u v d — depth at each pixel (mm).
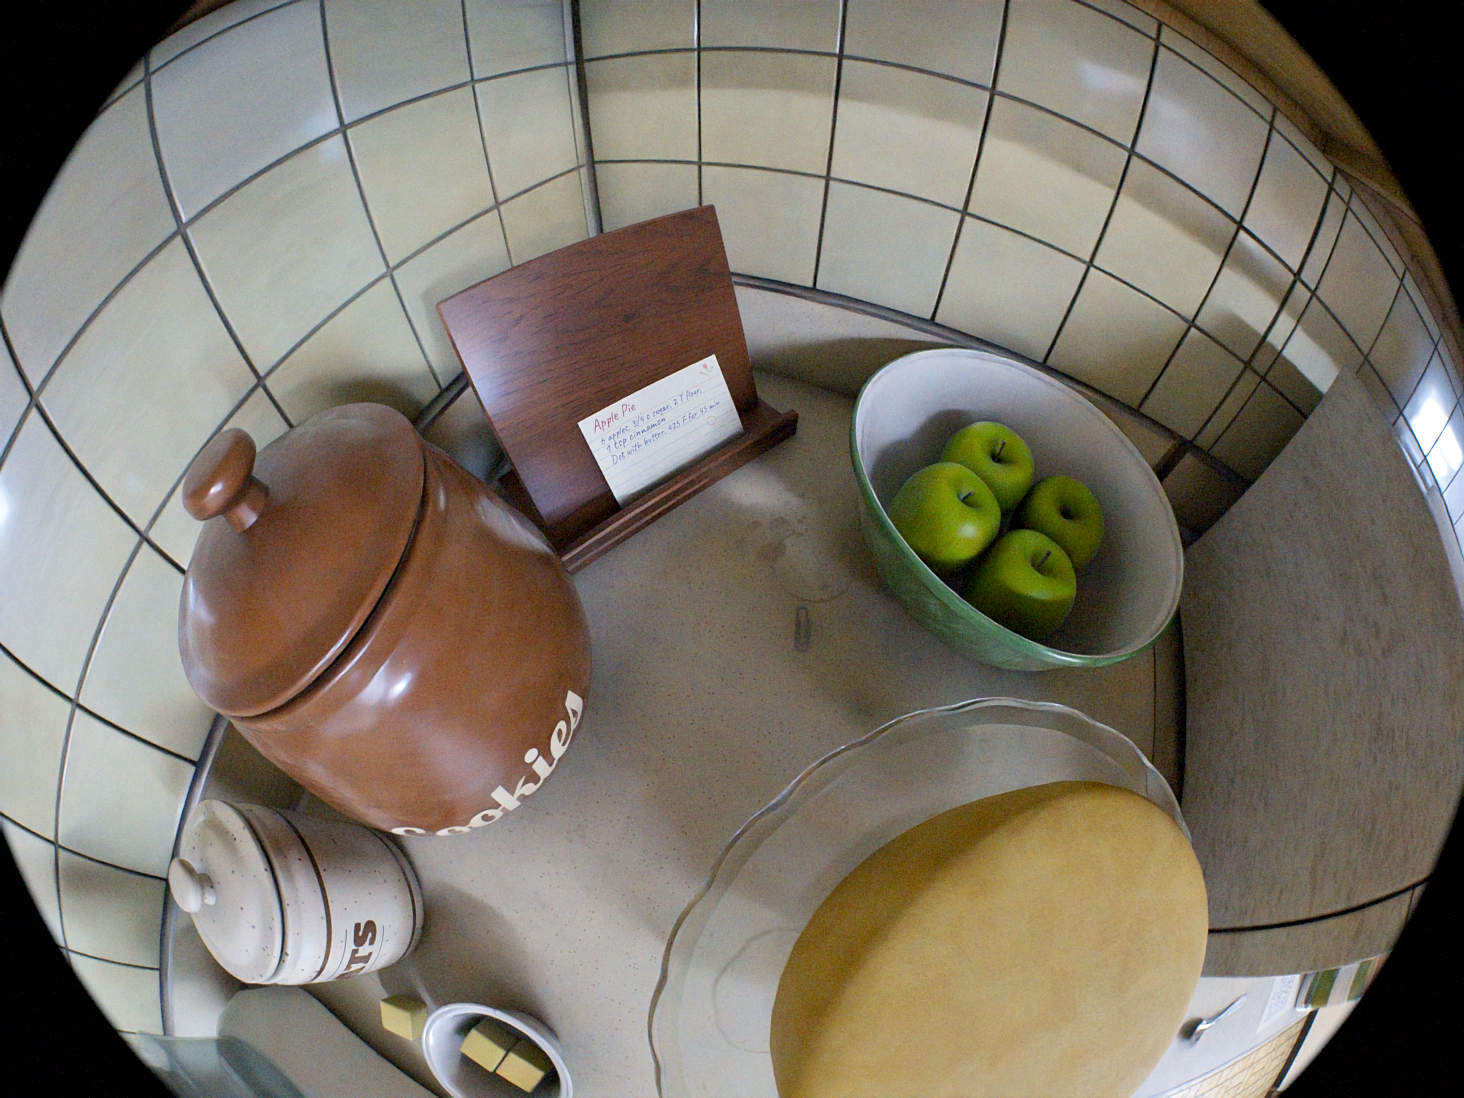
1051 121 181
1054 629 263
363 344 229
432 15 111
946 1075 76
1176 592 218
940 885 117
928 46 173
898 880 125
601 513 367
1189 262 200
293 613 99
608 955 215
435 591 135
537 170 289
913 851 137
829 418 444
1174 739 270
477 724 152
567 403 319
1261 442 259
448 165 214
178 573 141
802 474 405
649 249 297
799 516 382
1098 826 119
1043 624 256
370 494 122
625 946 219
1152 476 270
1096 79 131
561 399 315
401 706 124
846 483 401
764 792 273
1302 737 128
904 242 320
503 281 250
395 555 118
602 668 314
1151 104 120
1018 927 104
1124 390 323
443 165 211
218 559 97
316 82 88
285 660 96
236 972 72
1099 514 278
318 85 91
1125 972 84
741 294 412
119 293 55
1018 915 106
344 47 84
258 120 75
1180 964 77
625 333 320
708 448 396
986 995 92
